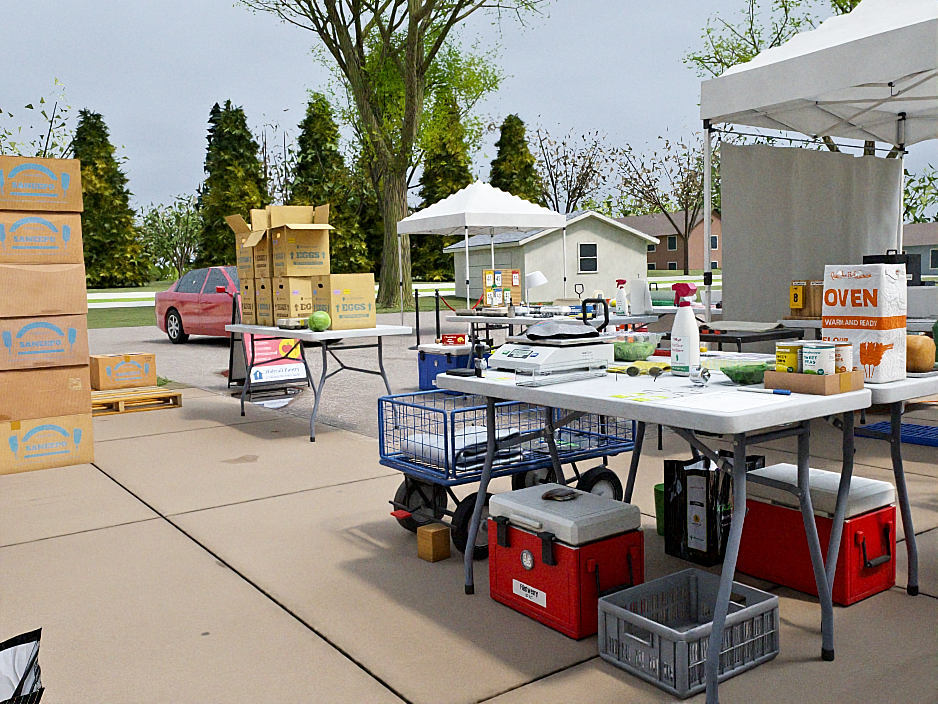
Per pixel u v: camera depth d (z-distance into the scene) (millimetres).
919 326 4670
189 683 2247
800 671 2219
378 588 2890
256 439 5760
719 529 3032
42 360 4963
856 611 2597
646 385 2371
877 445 5009
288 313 6145
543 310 7045
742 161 5581
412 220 16566
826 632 2268
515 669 2266
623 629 2220
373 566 3114
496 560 2709
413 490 3460
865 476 4271
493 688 2165
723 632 2148
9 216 4837
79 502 4198
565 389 2334
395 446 5370
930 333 4995
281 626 2596
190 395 8223
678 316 2555
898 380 2322
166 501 4160
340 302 5628
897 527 3424
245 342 8354
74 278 5030
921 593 2738
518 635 2479
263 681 2243
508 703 2087
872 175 6511
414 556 3213
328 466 4840
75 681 2284
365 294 5727
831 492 2655
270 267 6372
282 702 2127
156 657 2411
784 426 5694
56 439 5033
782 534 2782
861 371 2172
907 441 5054
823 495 2659
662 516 3364
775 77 4968
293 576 3035
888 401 2216
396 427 5953
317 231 6164
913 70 4331
